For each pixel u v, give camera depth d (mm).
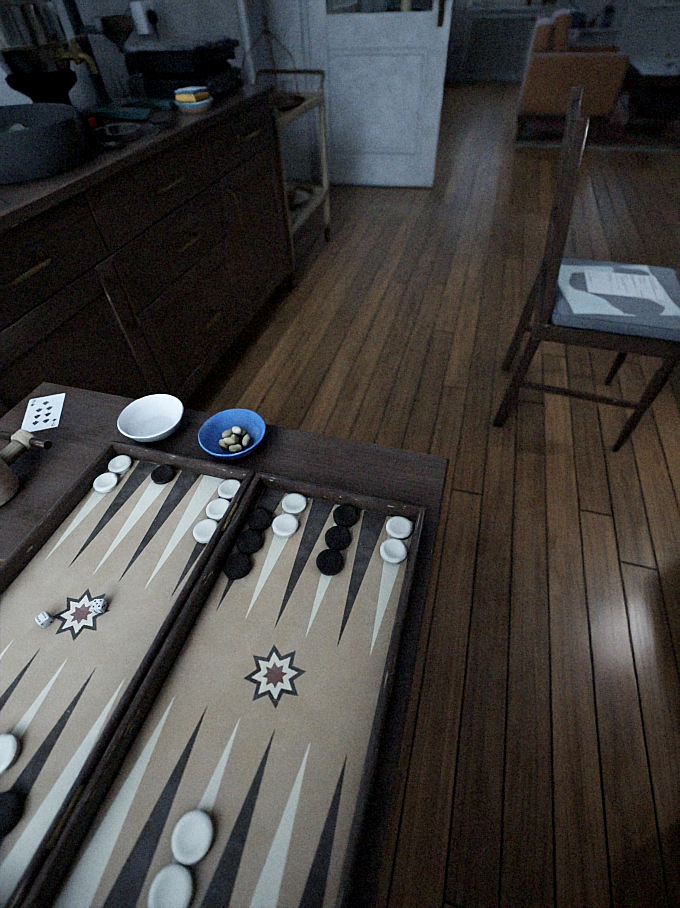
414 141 3143
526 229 2775
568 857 827
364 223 2918
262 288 1938
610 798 883
